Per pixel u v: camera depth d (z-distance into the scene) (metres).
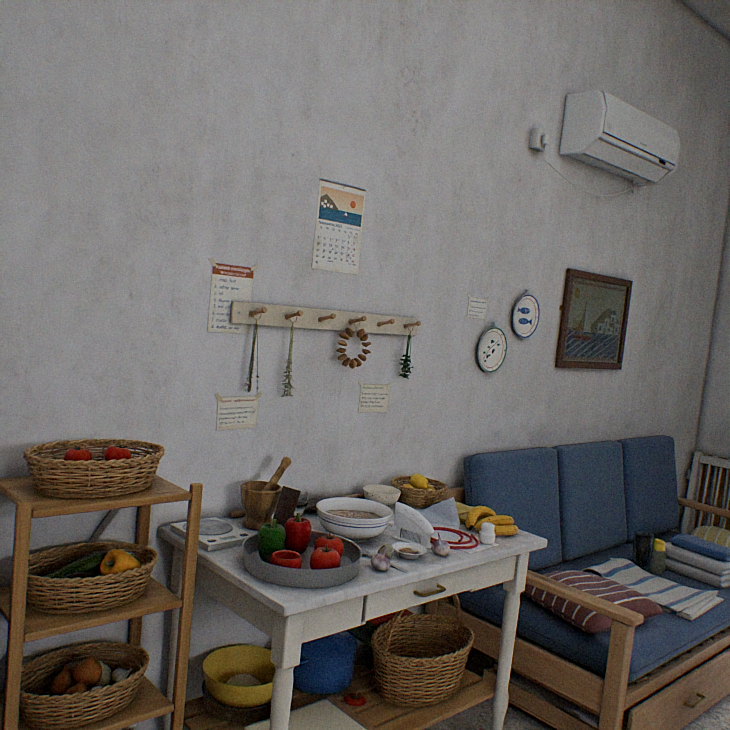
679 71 3.992
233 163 2.204
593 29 3.390
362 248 2.597
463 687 2.513
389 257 2.692
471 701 2.412
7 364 1.841
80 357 1.964
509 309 3.226
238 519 2.329
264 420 2.402
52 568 1.920
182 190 2.103
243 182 2.235
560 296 3.485
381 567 1.979
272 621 1.832
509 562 2.405
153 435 2.139
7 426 1.860
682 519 4.718
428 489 2.716
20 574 1.625
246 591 1.828
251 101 2.219
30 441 1.904
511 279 3.208
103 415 2.028
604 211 3.654
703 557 3.337
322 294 2.500
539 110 3.191
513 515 3.098
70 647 1.995
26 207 1.825
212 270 2.200
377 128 2.573
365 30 2.482
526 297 3.267
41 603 1.764
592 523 3.522
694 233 4.366
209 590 2.056
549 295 3.421
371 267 2.638
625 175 3.671
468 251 2.989
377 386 2.732
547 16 3.145
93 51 1.887
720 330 4.673
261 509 2.222
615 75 3.565
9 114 1.772
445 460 3.059
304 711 2.209
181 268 2.132
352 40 2.449
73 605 1.773
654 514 3.953
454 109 2.827
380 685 2.369
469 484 3.008
